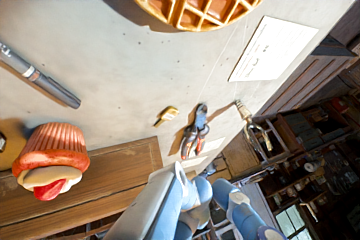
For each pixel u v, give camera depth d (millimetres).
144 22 114
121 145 254
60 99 131
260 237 69
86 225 595
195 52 153
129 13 106
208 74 188
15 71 110
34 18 90
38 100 137
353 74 1579
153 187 51
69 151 151
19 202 188
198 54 157
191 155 462
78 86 140
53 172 139
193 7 102
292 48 198
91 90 149
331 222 2414
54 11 91
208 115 281
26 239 170
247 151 2199
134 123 221
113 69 138
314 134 2611
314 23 175
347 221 2515
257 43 169
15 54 97
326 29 191
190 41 141
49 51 108
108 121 197
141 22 114
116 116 194
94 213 196
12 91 121
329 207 2482
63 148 152
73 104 142
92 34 109
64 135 161
